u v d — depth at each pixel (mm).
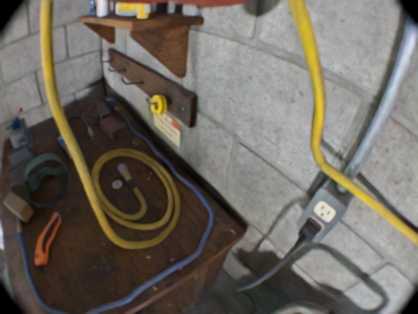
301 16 127
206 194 607
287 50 292
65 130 210
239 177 509
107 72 1032
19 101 784
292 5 122
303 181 368
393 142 214
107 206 511
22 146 565
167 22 341
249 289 712
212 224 524
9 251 348
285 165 389
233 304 927
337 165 303
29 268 340
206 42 415
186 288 979
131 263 428
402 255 229
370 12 166
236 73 392
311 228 302
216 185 603
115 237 330
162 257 452
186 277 428
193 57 465
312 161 338
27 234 407
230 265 746
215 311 1063
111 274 398
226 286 880
